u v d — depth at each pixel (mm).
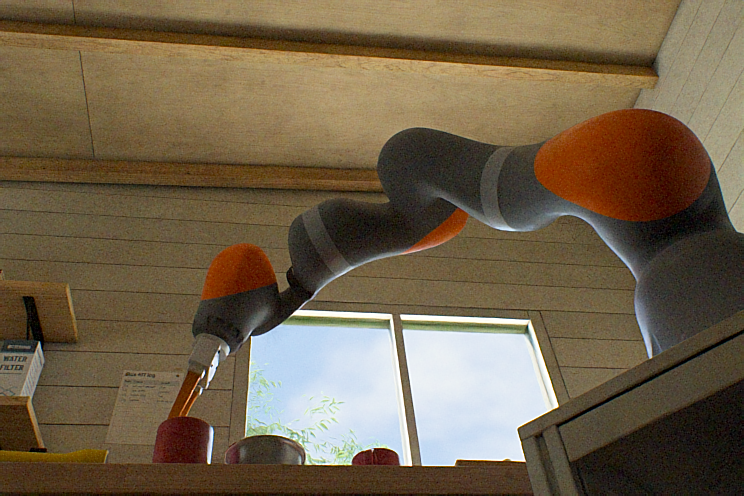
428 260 2240
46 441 1593
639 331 2138
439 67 2157
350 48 2125
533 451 644
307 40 2115
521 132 2455
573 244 2410
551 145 982
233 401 1748
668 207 868
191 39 2022
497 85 2312
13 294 1671
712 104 2009
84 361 1768
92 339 1822
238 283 1265
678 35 2197
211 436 1039
